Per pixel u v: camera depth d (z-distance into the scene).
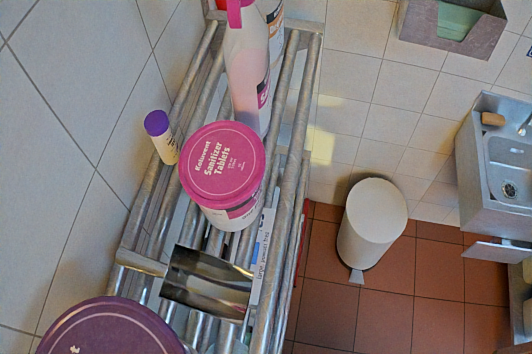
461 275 1.726
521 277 1.507
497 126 1.098
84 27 0.344
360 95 1.219
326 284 1.722
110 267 0.473
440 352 1.543
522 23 0.826
